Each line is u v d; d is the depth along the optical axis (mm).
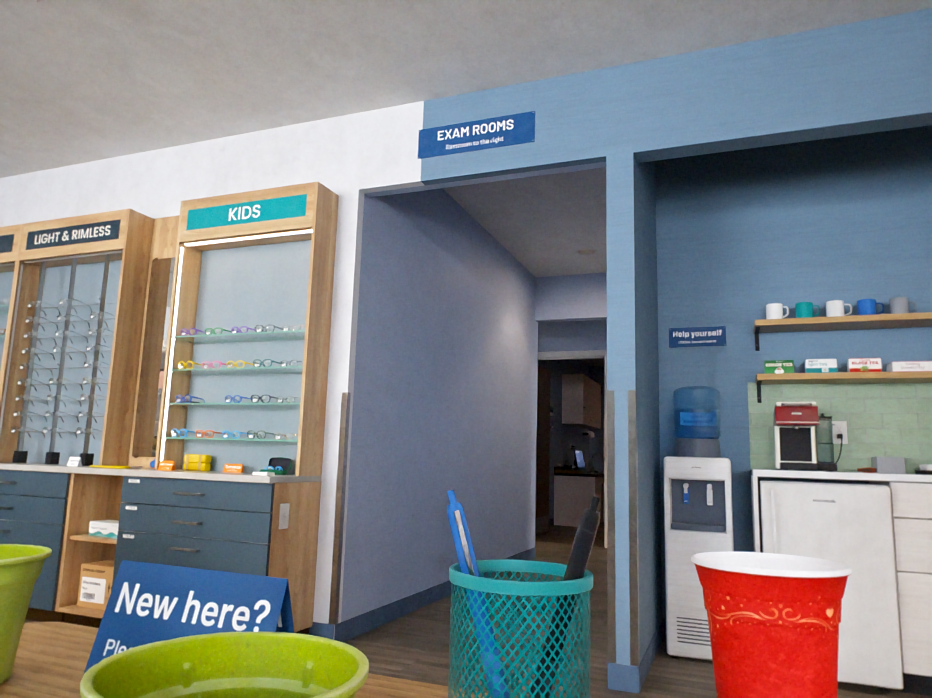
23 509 3656
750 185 3866
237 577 478
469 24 2946
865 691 2875
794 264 3715
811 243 3700
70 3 2893
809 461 3317
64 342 4070
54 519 3560
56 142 4217
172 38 3115
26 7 2929
